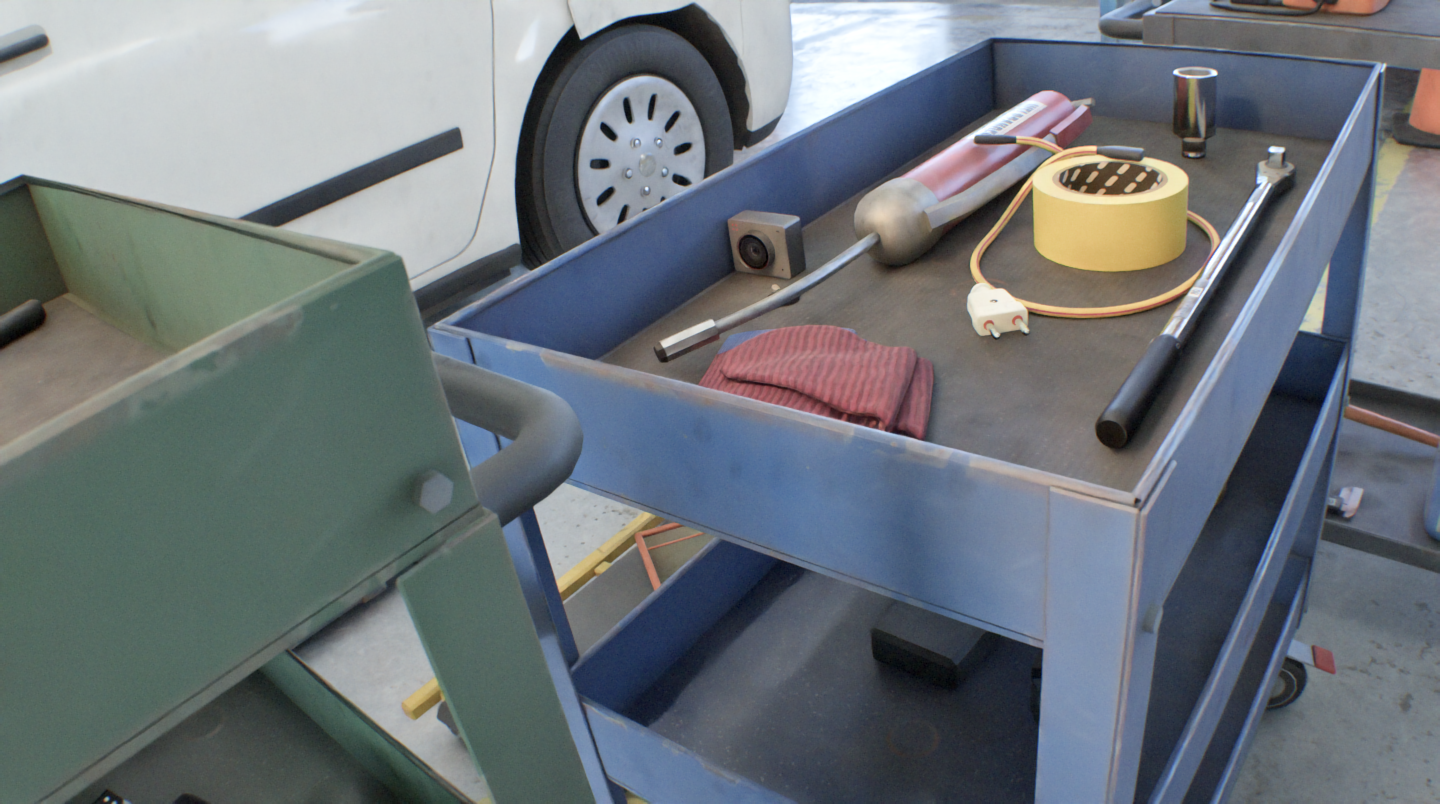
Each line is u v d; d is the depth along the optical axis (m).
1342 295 0.973
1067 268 0.725
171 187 1.618
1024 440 0.546
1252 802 1.103
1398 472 1.359
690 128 2.575
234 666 0.254
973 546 0.418
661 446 0.516
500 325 0.639
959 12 5.587
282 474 0.254
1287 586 1.170
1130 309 0.647
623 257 0.712
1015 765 0.713
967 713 0.764
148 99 1.546
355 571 0.277
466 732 0.318
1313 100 0.899
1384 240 2.330
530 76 2.128
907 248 0.746
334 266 0.294
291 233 0.302
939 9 5.747
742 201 0.802
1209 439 0.437
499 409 0.416
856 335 0.648
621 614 1.367
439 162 2.030
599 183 2.401
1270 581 0.777
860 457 0.434
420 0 1.892
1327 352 1.009
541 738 0.345
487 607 0.314
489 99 2.074
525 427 0.395
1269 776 1.128
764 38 2.684
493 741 0.328
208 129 1.641
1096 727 0.420
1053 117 0.910
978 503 0.406
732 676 0.838
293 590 0.263
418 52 1.918
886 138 0.951
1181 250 0.719
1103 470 0.512
